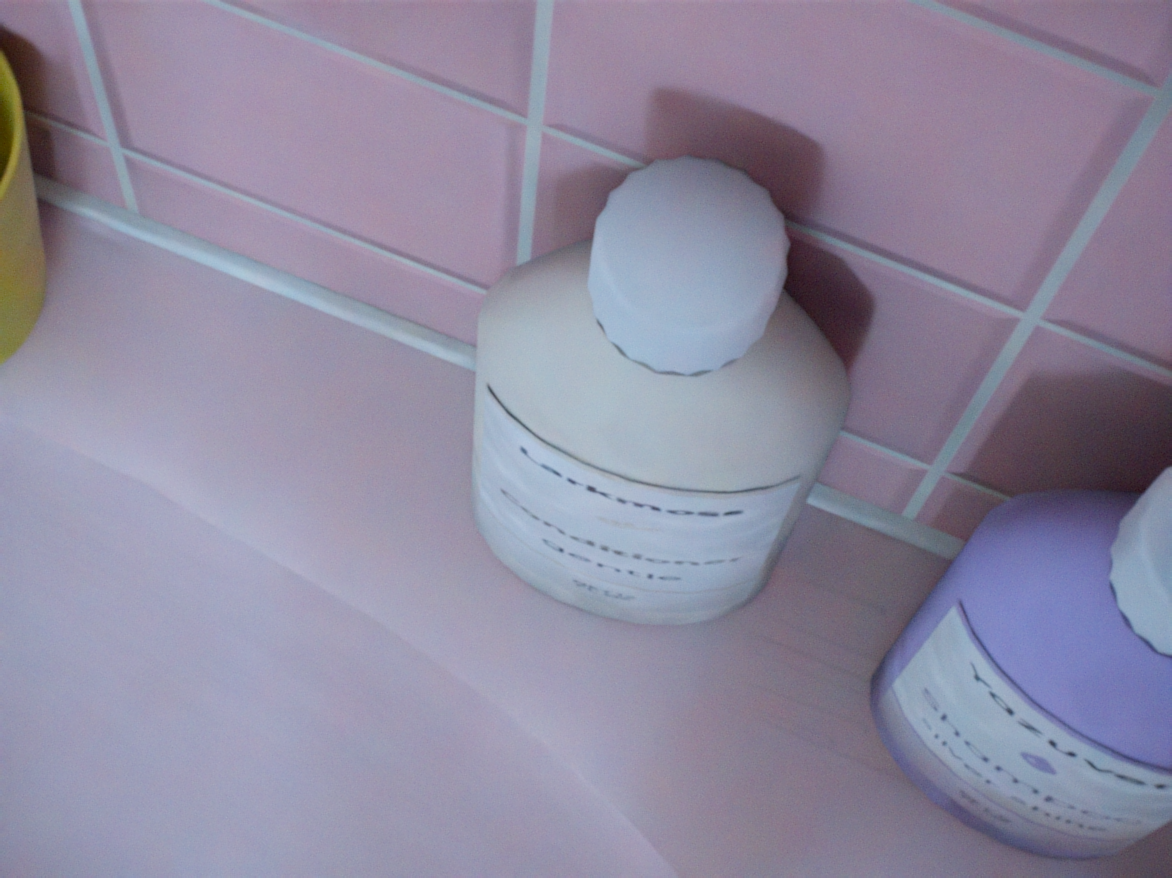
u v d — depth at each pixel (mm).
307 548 677
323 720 778
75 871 951
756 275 482
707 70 491
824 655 674
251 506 679
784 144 507
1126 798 572
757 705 669
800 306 535
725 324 479
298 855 892
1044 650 521
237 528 681
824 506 682
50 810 951
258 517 679
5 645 882
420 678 686
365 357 691
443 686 681
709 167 488
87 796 941
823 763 665
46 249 695
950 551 679
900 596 679
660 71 499
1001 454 614
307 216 647
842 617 677
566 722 667
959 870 659
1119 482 601
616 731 666
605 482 560
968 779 621
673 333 479
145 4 564
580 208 576
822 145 501
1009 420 592
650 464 541
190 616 759
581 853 701
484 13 505
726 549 599
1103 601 504
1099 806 587
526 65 519
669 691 669
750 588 646
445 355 689
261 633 734
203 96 600
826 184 517
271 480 680
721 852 658
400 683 698
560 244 600
